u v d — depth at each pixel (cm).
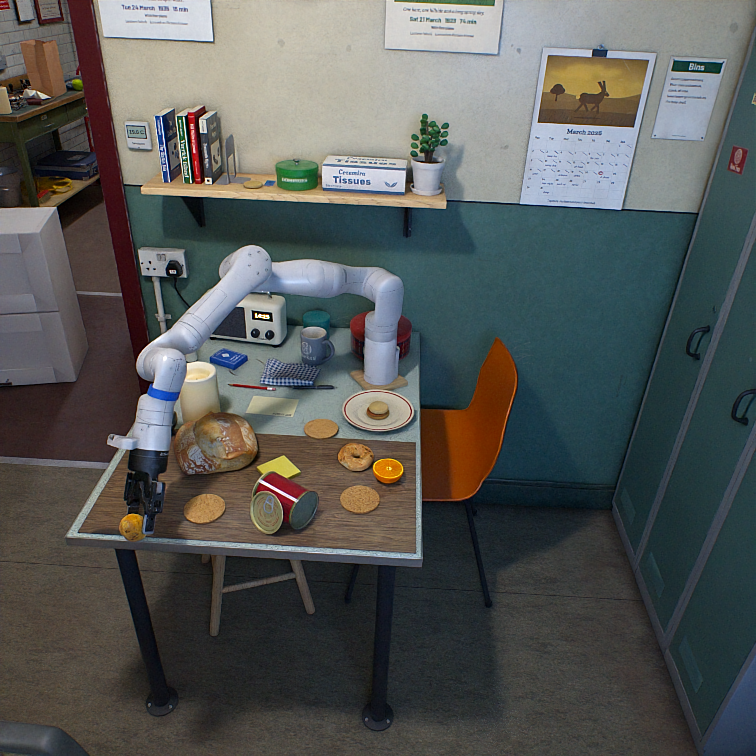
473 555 234.7
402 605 215.2
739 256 168.5
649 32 170.1
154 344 133.0
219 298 138.8
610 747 177.7
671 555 198.4
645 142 184.7
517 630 208.5
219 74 180.3
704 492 180.1
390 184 179.4
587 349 220.9
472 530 202.4
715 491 174.1
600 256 203.3
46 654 195.1
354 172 178.4
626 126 182.0
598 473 249.2
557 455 245.5
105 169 194.4
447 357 225.1
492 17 169.1
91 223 510.5
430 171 177.9
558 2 167.5
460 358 225.0
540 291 210.5
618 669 197.9
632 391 229.0
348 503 147.3
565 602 218.5
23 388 314.0
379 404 177.0
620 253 202.5
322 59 177.1
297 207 199.4
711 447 177.6
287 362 200.0
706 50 171.7
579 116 181.2
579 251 202.7
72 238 482.1
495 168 190.5
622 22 169.2
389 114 183.9
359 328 200.8
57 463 268.5
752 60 166.7
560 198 193.5
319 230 202.9
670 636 195.9
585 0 167.0
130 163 194.5
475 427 215.8
